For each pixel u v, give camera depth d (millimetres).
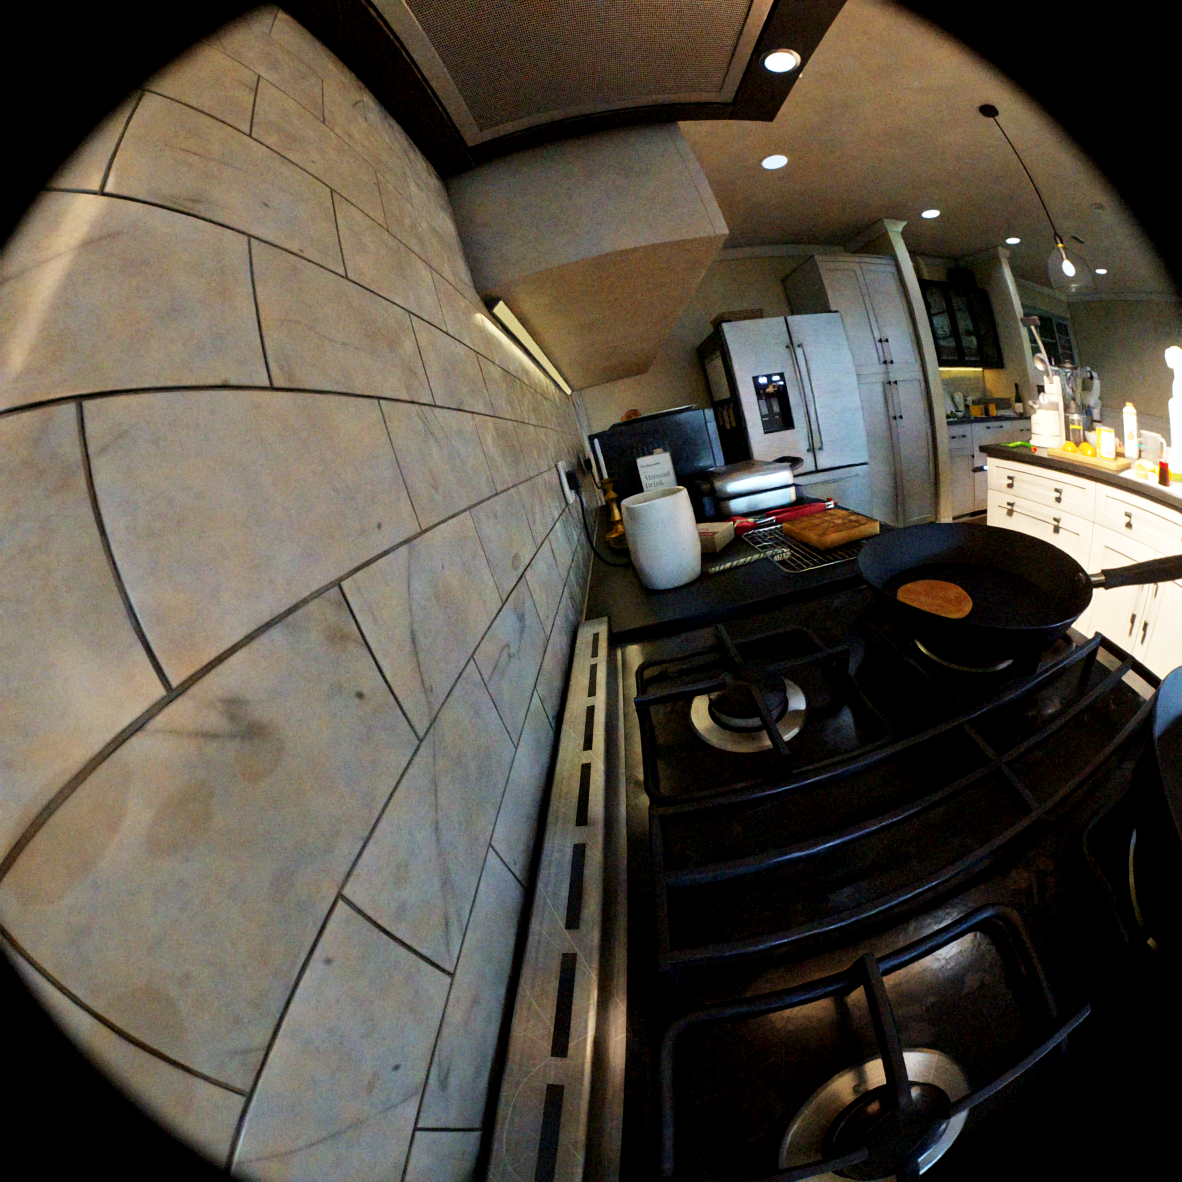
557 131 277
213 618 76
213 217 56
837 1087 58
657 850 208
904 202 1160
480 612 254
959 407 2330
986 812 153
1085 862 62
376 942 90
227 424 84
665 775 312
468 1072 85
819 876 183
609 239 370
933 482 2305
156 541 61
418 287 237
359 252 157
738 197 1491
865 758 210
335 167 118
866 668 340
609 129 290
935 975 88
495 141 275
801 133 792
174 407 64
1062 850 88
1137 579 113
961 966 81
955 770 196
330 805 99
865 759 209
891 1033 61
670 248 386
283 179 83
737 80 168
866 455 2188
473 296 390
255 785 76
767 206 1576
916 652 327
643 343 921
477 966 131
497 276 397
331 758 106
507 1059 100
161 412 60
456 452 268
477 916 149
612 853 236
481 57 126
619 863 246
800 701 333
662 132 286
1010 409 2026
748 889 195
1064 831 96
